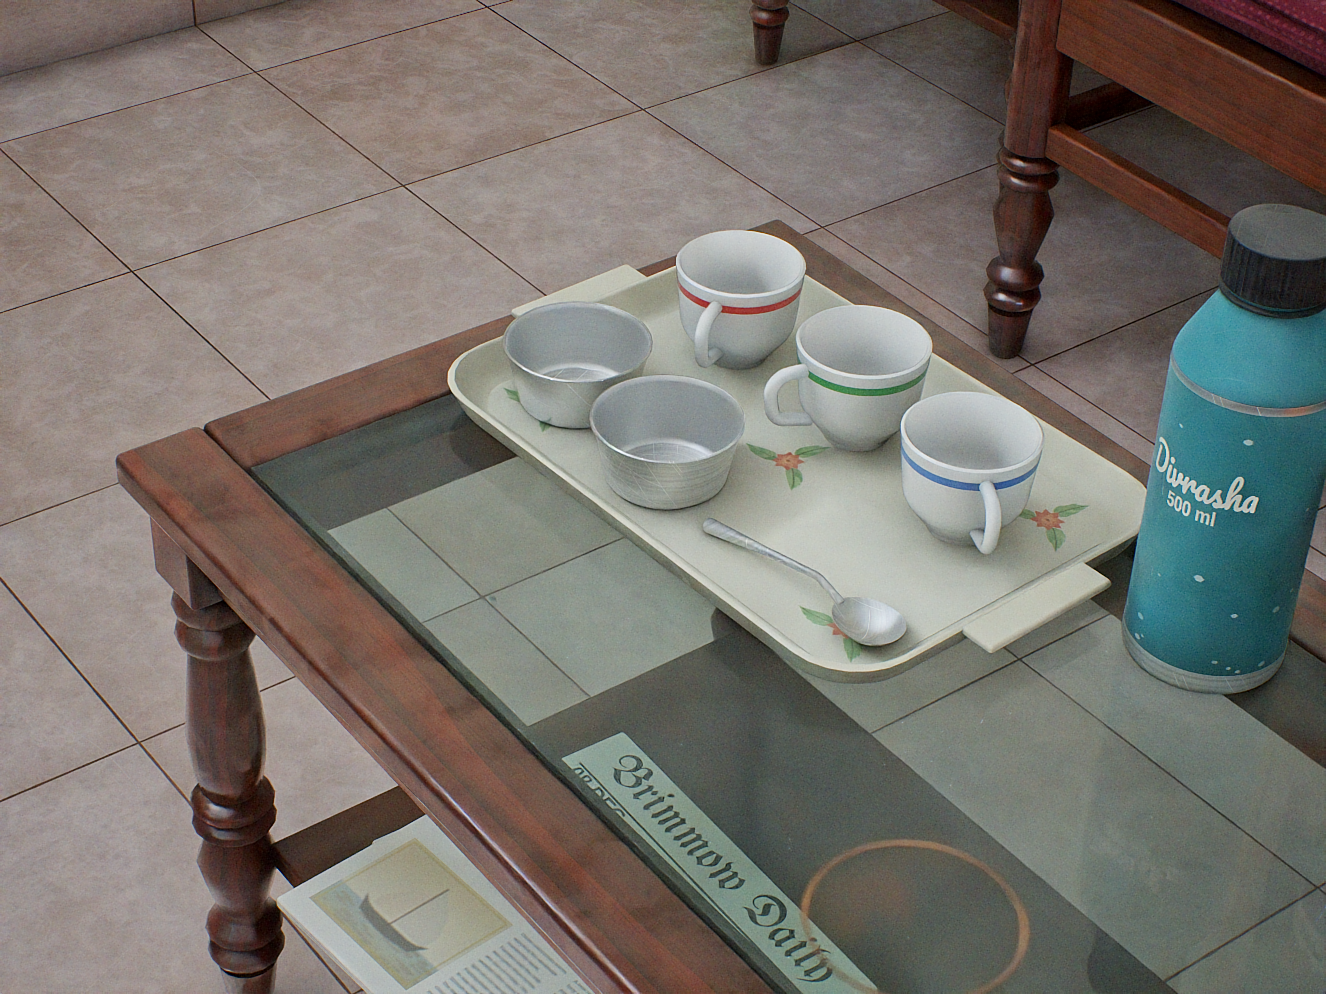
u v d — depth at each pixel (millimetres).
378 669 1242
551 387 1386
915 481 1306
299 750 1841
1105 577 1285
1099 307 2383
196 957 1673
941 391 1446
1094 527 1350
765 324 1430
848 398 1360
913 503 1317
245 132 2615
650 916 1110
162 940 1684
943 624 1278
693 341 1456
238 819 1510
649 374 1459
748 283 1489
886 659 1254
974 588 1303
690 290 1428
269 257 2411
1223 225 2018
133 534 2048
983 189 2564
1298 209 1146
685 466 1324
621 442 1391
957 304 2380
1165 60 2000
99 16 2734
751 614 1251
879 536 1337
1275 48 1924
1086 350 2320
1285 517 1179
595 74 2749
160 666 1914
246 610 1297
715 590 1267
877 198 2543
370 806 1580
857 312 1410
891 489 1372
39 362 2250
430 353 1477
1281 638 1237
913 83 2755
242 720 1471
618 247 2447
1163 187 2066
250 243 2432
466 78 2732
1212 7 1958
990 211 2528
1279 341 1133
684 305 1443
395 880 1505
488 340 1491
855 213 2516
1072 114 2183
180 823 1776
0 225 2444
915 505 1316
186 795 1799
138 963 1667
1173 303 2393
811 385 1372
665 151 2610
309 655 1251
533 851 1141
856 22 2876
